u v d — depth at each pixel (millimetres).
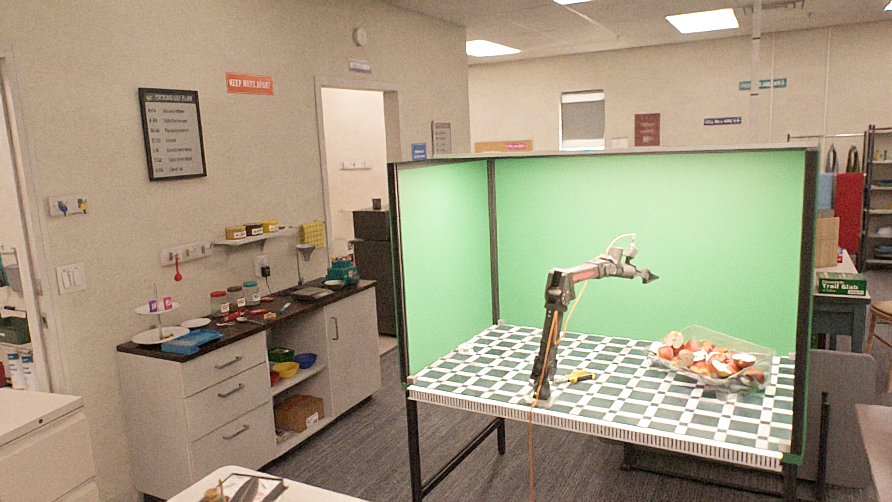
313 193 4089
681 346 2506
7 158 2513
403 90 5015
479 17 5533
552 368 2246
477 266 3068
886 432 1516
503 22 5830
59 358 2655
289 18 3829
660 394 2297
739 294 2655
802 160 2457
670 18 5987
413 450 2568
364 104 6495
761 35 7321
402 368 2513
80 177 2718
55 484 2416
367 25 4549
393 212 2409
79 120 2705
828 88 7108
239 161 3517
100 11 2769
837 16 6393
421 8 5040
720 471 3079
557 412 2196
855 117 7037
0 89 2459
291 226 3897
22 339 3876
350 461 3349
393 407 4005
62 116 2640
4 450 2243
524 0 4927
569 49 7917
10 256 4566
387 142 5045
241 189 3538
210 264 3363
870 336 4181
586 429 2126
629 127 8182
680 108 7859
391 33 4831
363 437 3616
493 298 3217
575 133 8567
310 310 3424
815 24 6848
